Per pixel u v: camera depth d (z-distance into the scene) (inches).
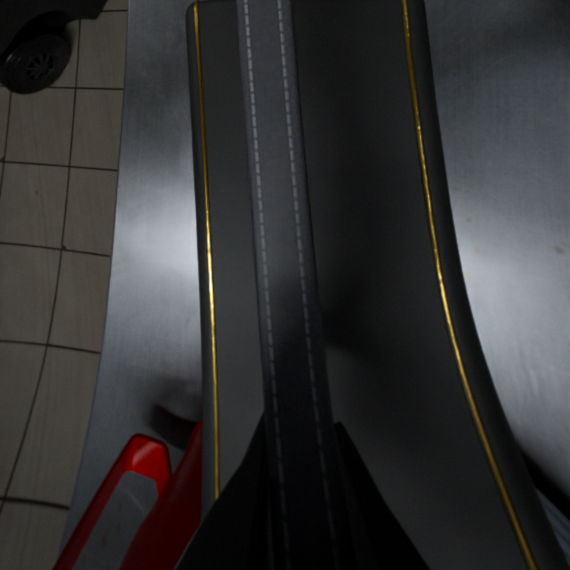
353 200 6.61
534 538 5.94
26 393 56.47
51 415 55.14
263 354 4.55
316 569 4.32
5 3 44.01
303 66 7.03
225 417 6.98
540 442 11.29
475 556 6.07
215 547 3.77
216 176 7.35
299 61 7.06
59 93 59.55
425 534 6.19
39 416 55.59
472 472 6.05
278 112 4.70
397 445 6.27
